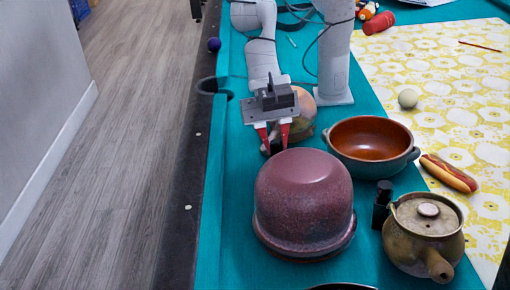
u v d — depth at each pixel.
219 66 1.548
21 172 2.175
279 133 1.136
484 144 1.105
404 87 1.390
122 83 3.406
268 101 0.865
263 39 0.961
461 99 1.298
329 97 1.332
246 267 0.843
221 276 0.830
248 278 0.821
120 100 3.165
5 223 1.984
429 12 1.952
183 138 1.186
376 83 1.428
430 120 1.218
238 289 0.802
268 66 0.970
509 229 0.866
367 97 1.358
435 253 0.702
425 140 1.141
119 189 2.302
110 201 2.226
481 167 1.031
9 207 2.049
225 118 1.246
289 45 1.766
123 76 3.516
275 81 0.934
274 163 0.835
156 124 2.835
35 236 2.058
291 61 1.633
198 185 1.000
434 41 1.675
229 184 1.058
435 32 1.749
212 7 2.154
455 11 1.935
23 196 2.149
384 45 1.683
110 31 4.489
